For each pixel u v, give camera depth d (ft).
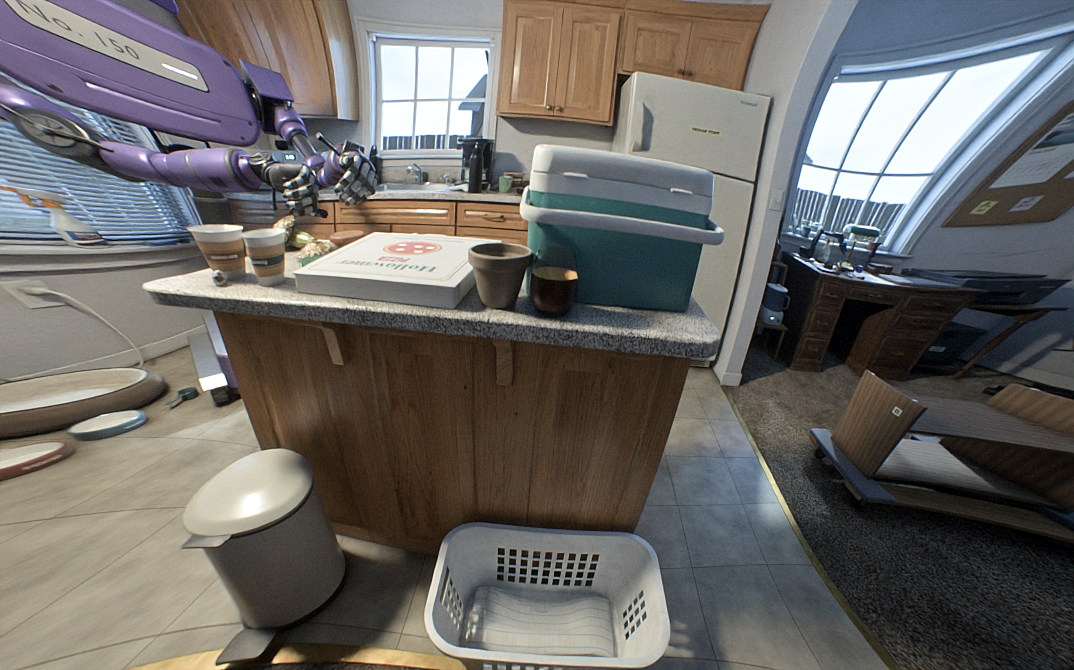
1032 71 7.859
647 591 3.030
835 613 3.569
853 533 4.453
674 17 6.397
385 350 2.794
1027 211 8.673
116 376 5.583
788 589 3.724
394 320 2.260
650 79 5.699
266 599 2.782
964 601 3.990
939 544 4.521
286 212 7.439
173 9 4.571
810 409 7.145
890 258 9.155
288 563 2.725
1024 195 8.527
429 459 3.240
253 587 2.687
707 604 3.560
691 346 2.258
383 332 2.732
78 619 3.232
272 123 5.538
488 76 8.069
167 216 6.630
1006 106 8.031
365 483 3.446
